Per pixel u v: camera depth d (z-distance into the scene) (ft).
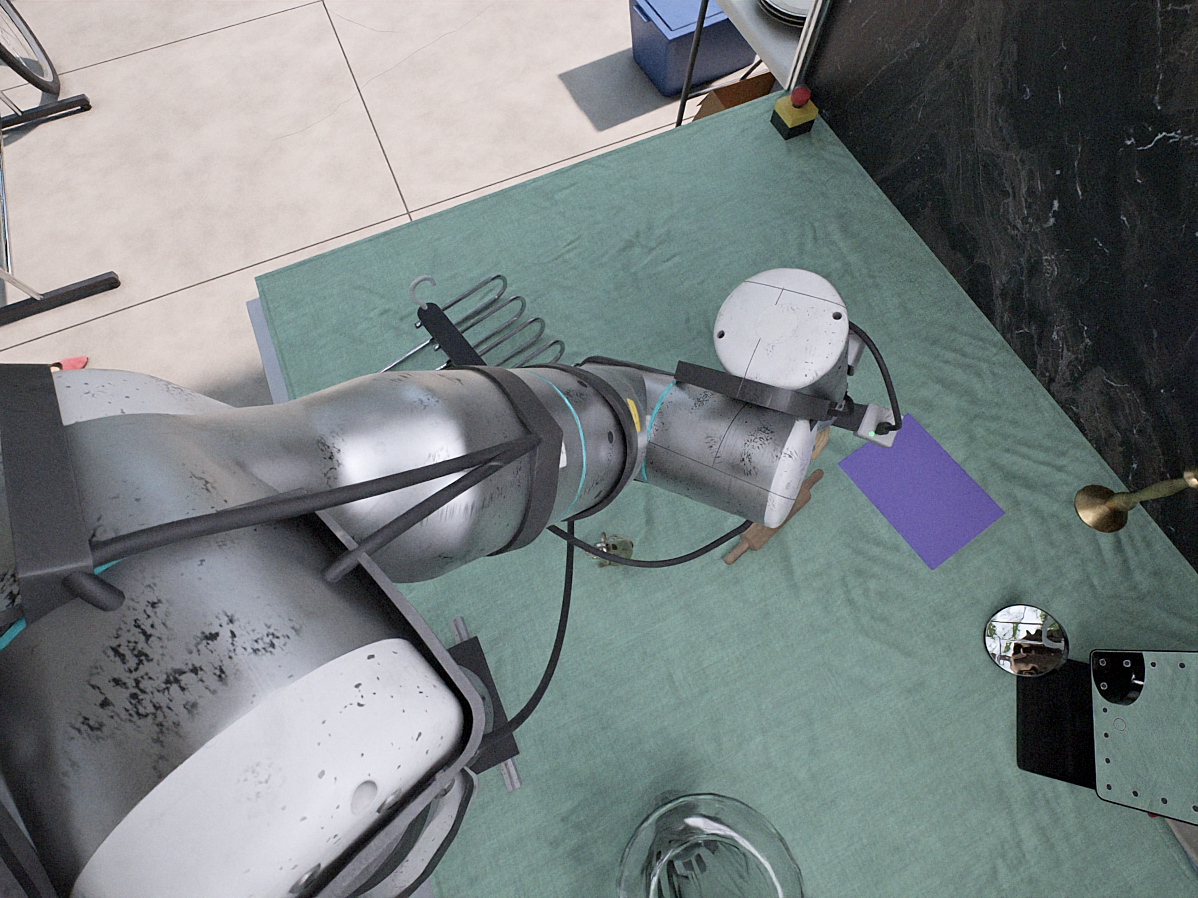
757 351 1.383
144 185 7.763
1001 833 2.664
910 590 3.058
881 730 2.824
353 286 3.807
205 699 0.445
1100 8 2.489
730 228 3.928
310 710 0.462
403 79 8.408
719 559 3.132
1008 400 3.441
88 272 7.264
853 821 2.690
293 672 0.477
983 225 3.410
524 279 3.806
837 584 3.075
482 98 8.245
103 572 0.486
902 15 3.354
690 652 2.966
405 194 7.635
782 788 2.743
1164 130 2.453
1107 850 2.635
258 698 0.455
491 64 8.491
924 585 3.066
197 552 0.520
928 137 3.516
